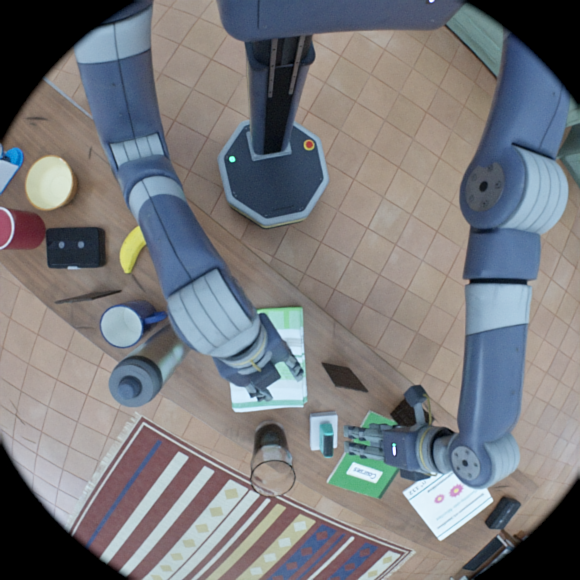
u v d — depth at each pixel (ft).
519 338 0.945
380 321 5.686
